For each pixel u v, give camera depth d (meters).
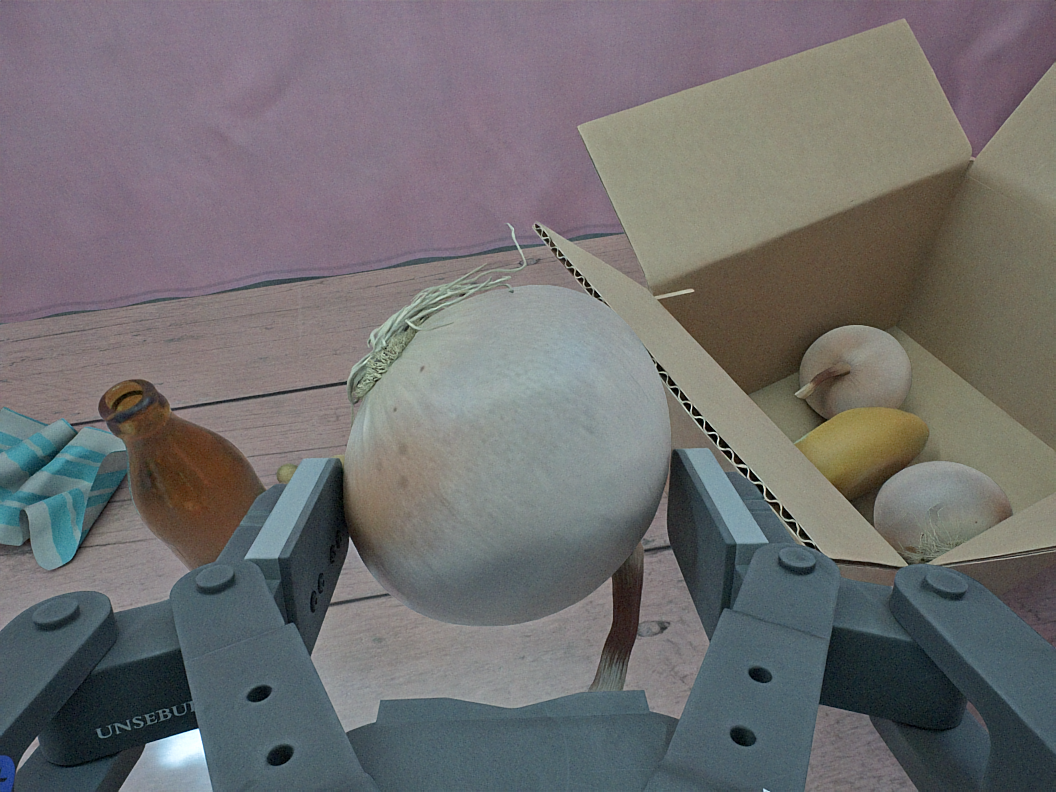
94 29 0.514
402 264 0.879
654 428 0.130
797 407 0.552
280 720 0.071
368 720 0.424
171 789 0.407
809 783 0.388
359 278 0.696
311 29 0.533
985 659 0.085
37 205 0.602
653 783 0.061
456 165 0.634
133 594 0.488
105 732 0.095
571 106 0.612
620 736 0.076
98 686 0.093
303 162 0.609
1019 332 0.497
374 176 0.633
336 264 0.692
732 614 0.085
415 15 0.537
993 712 0.081
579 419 0.118
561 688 0.428
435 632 0.456
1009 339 0.506
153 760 0.418
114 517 0.531
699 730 0.069
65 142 0.571
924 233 0.518
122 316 0.682
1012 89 0.663
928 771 0.093
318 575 0.124
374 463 0.126
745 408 0.324
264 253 0.679
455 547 0.117
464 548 0.117
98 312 0.688
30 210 0.605
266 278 0.702
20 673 0.085
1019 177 0.459
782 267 0.466
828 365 0.503
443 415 0.118
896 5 0.590
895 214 0.484
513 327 0.125
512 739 0.076
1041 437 0.513
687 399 0.272
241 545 0.118
